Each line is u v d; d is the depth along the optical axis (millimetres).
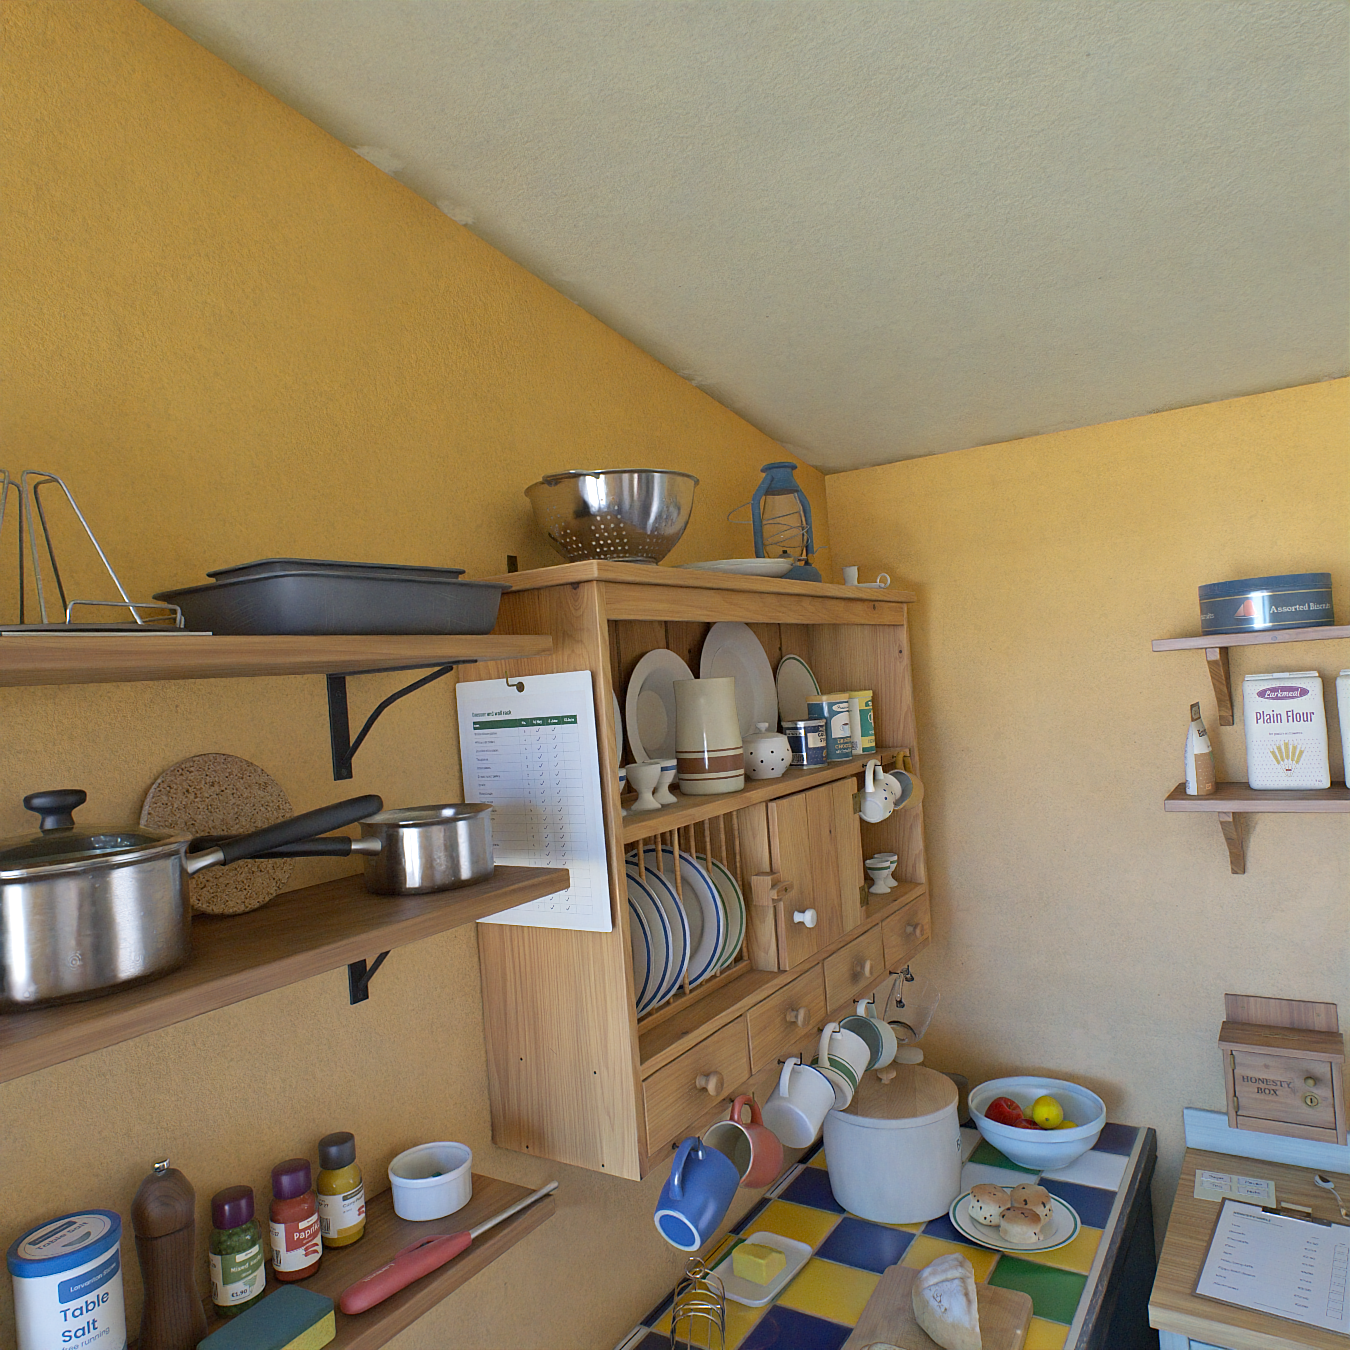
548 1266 1356
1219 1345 1463
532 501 1335
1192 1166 1874
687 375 1801
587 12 988
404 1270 935
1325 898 1824
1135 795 1990
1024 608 2092
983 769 2150
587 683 1156
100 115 942
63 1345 759
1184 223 1326
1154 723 1967
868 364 1749
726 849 1541
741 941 1446
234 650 752
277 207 1102
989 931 2156
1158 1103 1987
